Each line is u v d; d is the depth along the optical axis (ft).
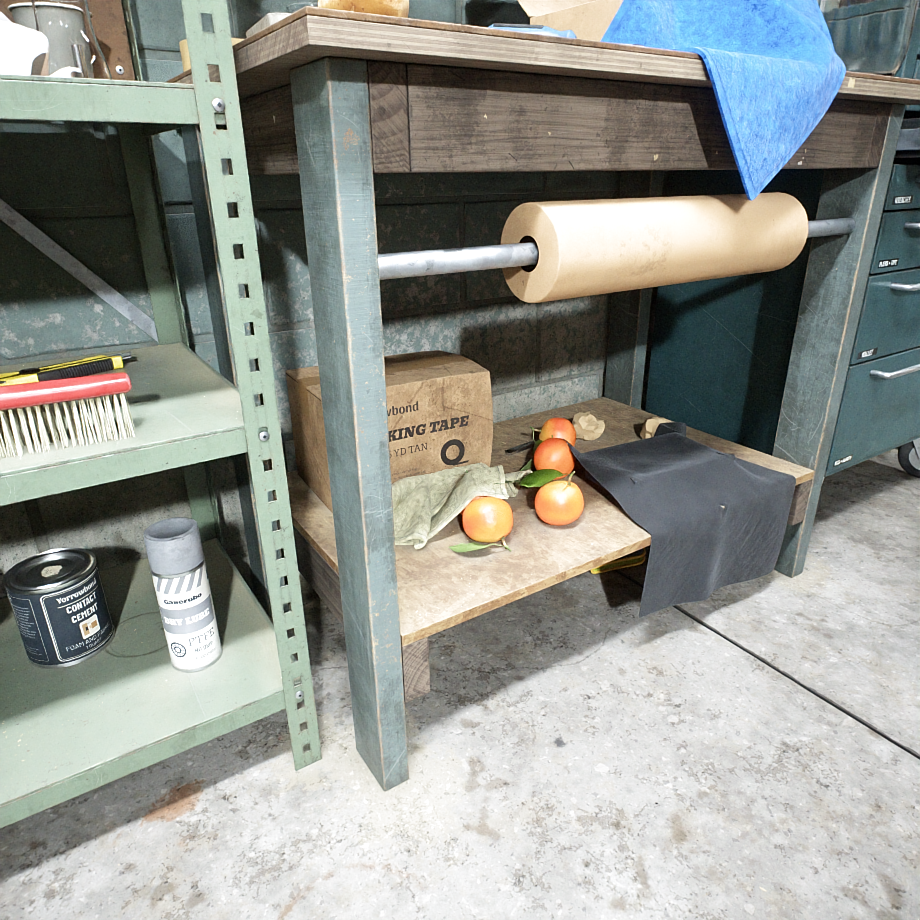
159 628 3.223
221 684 2.863
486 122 2.137
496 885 2.515
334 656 3.722
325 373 2.352
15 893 2.507
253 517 3.809
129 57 3.031
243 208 2.127
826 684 3.478
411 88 1.970
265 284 3.766
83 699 2.790
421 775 2.979
